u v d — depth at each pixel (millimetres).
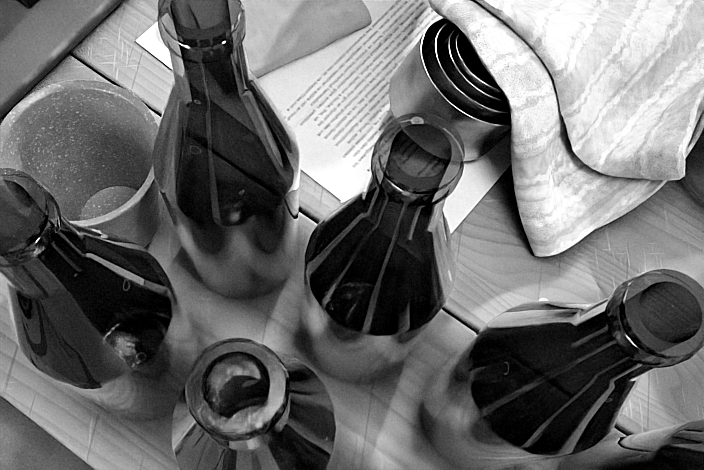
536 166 471
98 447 447
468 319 484
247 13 526
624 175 493
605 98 504
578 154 500
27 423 1218
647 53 513
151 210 436
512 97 452
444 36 495
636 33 512
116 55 534
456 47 462
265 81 533
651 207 517
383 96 533
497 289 492
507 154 524
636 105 521
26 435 1212
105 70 530
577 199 505
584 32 492
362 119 527
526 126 458
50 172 444
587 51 486
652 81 524
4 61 514
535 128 462
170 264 486
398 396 466
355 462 452
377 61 543
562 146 505
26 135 413
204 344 470
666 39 521
